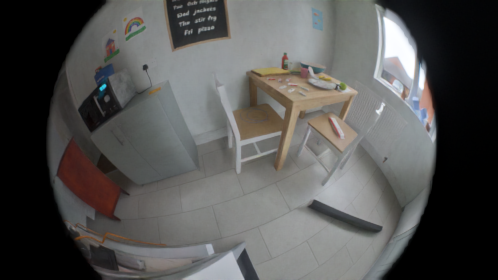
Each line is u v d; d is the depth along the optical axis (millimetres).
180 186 1074
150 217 819
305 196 908
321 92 647
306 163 1140
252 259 604
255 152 1305
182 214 875
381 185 715
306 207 838
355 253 376
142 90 790
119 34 316
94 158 1261
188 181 1112
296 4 574
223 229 790
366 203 673
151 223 777
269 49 942
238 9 591
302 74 839
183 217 855
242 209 901
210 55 841
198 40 702
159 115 650
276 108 1504
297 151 1259
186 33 622
